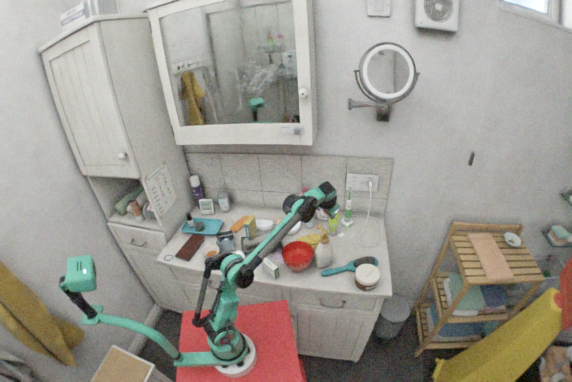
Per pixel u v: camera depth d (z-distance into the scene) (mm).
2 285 551
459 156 952
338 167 1119
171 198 1175
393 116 944
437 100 859
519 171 893
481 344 792
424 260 1310
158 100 1016
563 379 546
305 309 1034
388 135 992
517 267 853
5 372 479
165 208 1132
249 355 675
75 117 867
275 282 931
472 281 853
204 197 1406
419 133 951
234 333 594
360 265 893
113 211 1250
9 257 670
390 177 1084
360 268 881
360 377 1242
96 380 861
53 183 899
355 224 1168
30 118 747
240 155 1201
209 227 1226
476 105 818
